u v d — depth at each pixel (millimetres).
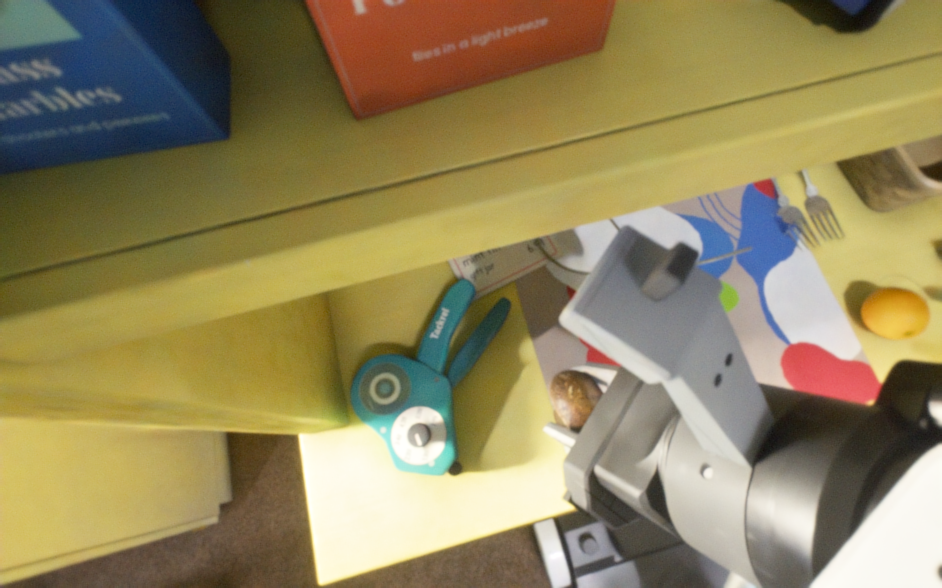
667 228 658
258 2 189
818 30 180
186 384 276
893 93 171
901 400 174
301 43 182
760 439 179
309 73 177
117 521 964
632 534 1172
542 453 567
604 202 181
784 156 186
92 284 151
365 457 568
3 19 115
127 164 165
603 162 163
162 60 134
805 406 184
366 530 543
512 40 159
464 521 544
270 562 1332
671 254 122
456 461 554
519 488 555
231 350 339
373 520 546
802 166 200
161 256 154
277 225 157
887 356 599
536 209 171
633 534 1172
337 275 178
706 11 184
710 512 190
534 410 583
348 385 596
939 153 687
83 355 208
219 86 166
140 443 1082
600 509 266
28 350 168
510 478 558
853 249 646
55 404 214
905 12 183
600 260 140
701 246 649
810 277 633
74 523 869
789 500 162
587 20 162
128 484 1017
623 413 273
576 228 656
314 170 163
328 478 561
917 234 652
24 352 168
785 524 162
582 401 332
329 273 175
